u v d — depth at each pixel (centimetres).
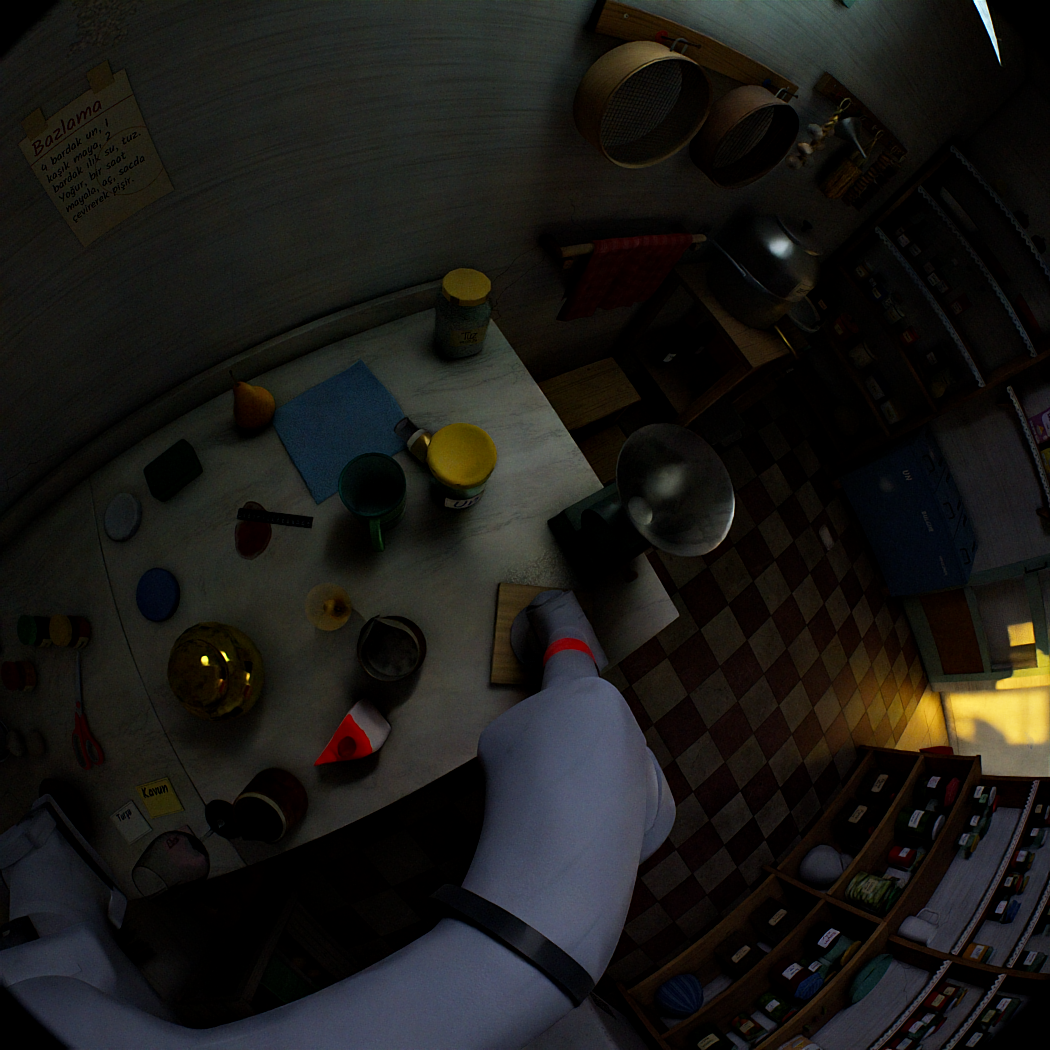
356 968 86.3
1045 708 104.0
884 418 169.3
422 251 59.7
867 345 161.2
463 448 52.0
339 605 48.4
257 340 56.2
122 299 32.1
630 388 132.2
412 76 28.8
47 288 21.5
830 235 124.0
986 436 128.5
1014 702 131.0
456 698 55.8
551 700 15.6
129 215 23.7
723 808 141.3
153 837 36.2
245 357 55.5
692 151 56.0
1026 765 112.3
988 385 104.7
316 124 29.3
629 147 46.6
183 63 12.5
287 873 98.9
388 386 66.2
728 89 42.6
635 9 23.8
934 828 87.1
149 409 49.3
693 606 162.7
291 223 40.9
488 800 11.4
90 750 36.7
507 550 63.5
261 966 53.1
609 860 7.9
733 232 97.3
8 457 31.4
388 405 64.7
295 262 47.4
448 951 5.6
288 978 57.4
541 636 47.9
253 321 52.2
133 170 19.5
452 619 58.8
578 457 70.7
